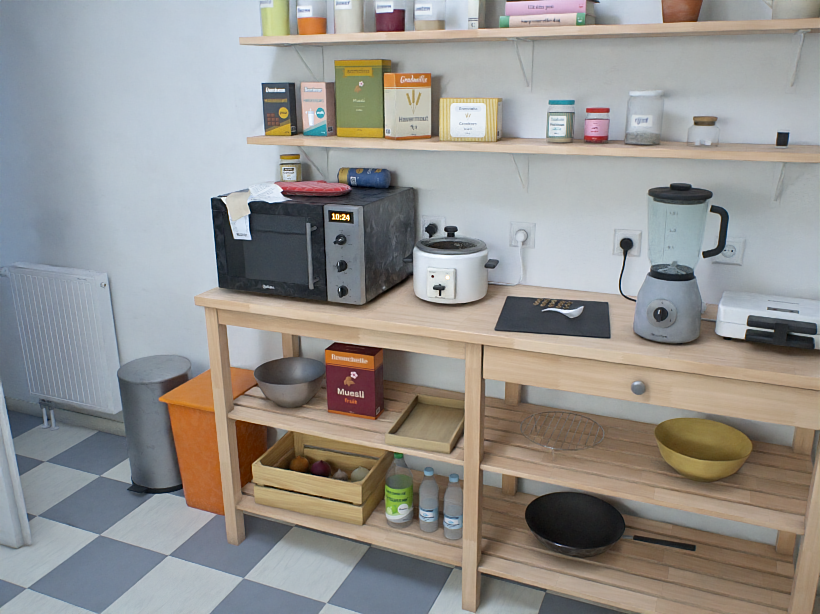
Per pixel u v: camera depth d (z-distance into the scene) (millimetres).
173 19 2579
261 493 2454
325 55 2391
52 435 3302
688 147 1883
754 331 1772
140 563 2428
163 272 2929
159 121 2727
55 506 2755
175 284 2922
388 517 2337
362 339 2079
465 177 2320
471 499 2080
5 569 2405
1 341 3446
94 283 2960
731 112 1973
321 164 2502
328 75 2406
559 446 2141
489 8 2145
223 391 2337
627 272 2204
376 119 2233
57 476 2962
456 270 2075
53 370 3209
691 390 1737
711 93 1979
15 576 2371
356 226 2022
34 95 2934
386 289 2238
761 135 1961
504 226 2315
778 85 1913
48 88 2895
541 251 2290
